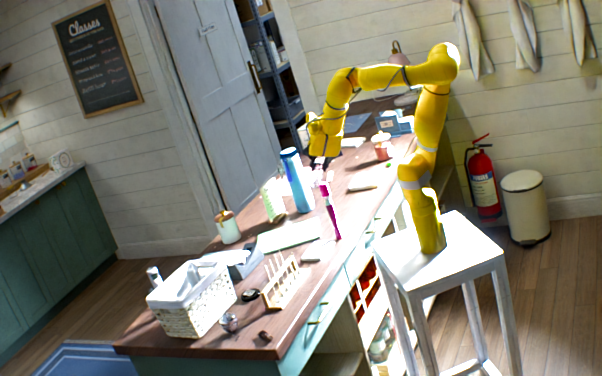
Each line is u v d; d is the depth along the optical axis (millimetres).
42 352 4191
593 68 3336
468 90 3683
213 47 4844
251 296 2045
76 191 4981
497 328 3041
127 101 4609
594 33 3248
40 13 4573
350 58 3866
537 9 3317
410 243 2309
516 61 3460
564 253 3440
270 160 5425
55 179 4743
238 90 5091
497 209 3786
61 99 4867
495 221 3970
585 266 3254
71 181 4931
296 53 3963
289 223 2527
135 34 4344
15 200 4562
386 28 3699
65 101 4856
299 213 2590
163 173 4792
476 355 2661
